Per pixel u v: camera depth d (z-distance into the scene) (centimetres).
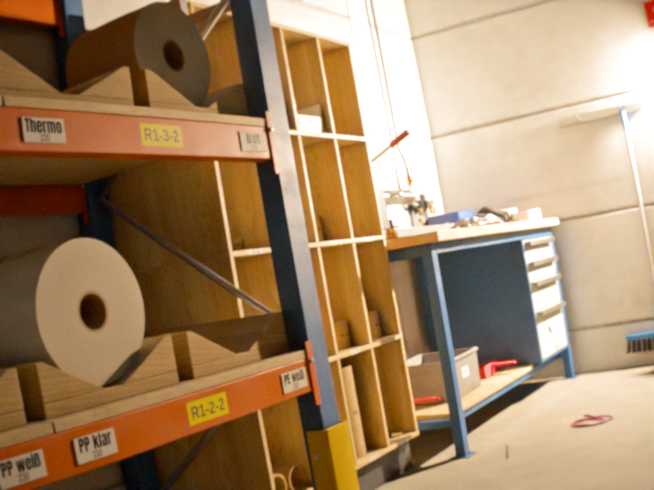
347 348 318.5
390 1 513.3
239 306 259.8
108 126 182.2
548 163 491.9
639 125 463.6
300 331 234.7
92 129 177.9
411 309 468.2
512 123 501.2
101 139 179.8
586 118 477.6
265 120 233.8
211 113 214.0
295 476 280.1
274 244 237.2
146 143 191.7
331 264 328.6
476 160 514.0
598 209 478.8
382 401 349.3
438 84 523.0
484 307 452.0
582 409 389.1
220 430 266.3
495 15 502.0
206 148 210.1
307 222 303.7
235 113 230.9
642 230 466.7
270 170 236.4
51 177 248.9
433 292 344.7
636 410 361.9
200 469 271.6
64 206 265.0
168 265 272.5
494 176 509.0
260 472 259.7
